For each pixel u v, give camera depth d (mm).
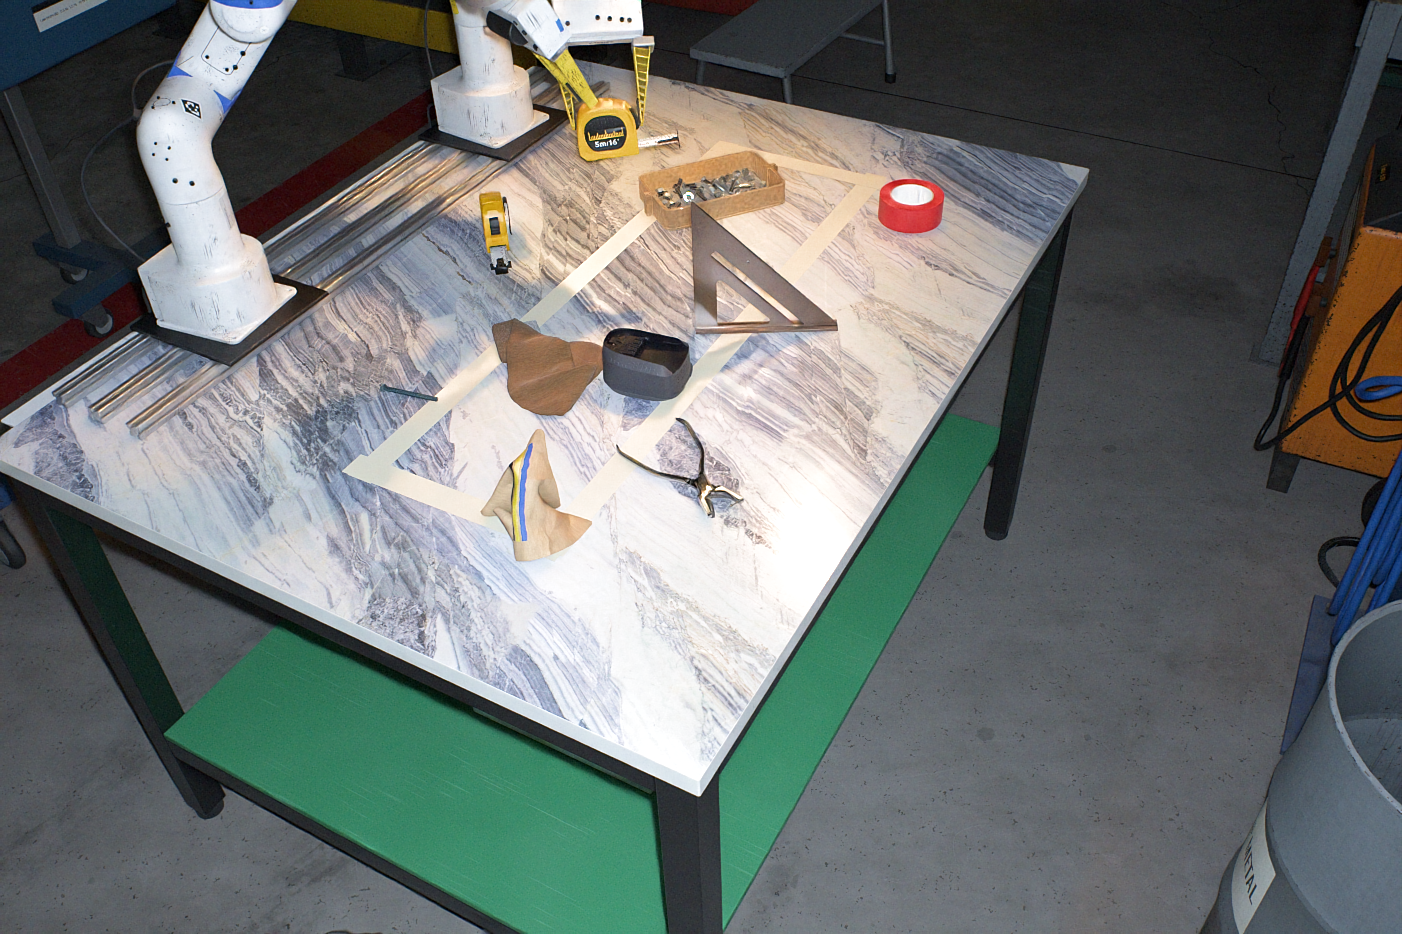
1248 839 1479
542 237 1739
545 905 1542
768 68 3270
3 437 1433
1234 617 2173
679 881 1218
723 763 1142
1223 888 1533
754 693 1126
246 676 1830
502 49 1847
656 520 1301
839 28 3454
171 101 1392
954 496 2087
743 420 1422
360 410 1454
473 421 1433
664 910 1533
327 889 1820
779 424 1415
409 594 1229
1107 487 2435
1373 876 1198
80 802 1942
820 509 1307
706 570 1244
